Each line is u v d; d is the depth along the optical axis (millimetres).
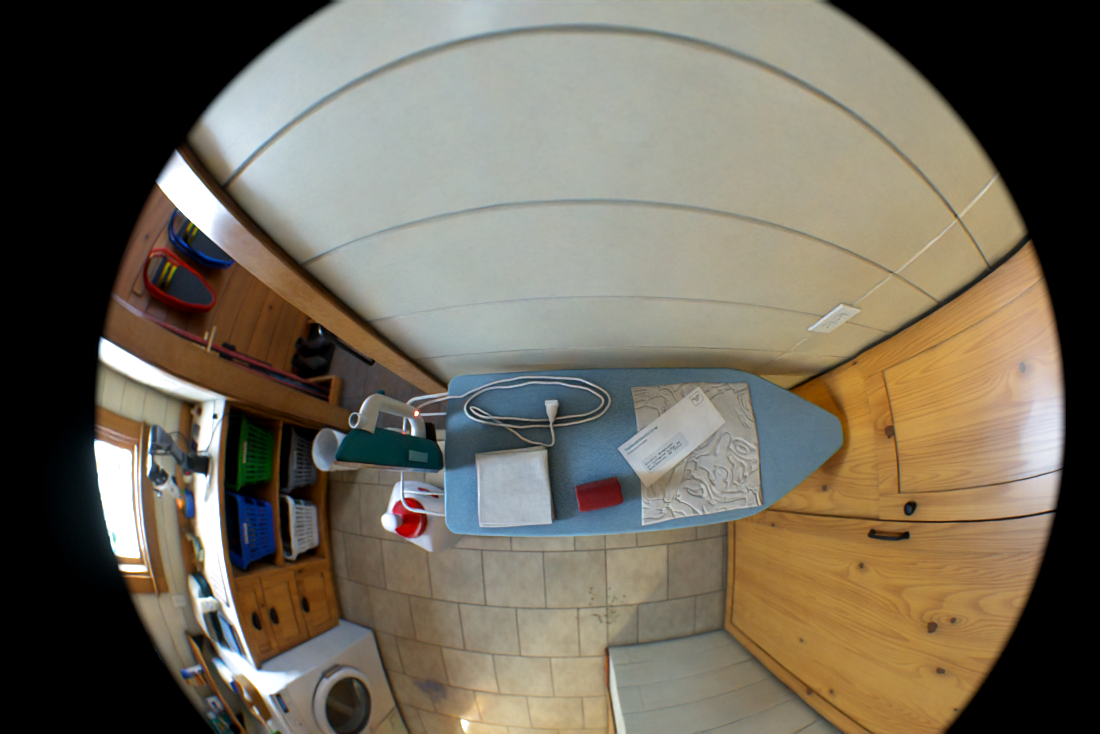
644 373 647
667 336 568
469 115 140
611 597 1332
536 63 100
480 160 189
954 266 156
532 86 122
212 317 686
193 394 507
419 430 599
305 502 1279
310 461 1273
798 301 406
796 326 492
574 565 1370
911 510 356
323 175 142
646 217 274
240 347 974
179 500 361
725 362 709
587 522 578
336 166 140
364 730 643
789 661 681
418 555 1360
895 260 230
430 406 1542
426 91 105
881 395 498
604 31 73
